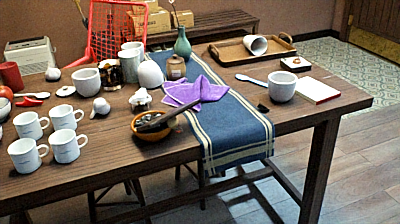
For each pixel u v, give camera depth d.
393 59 2.996
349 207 1.610
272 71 1.262
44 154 0.837
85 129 0.971
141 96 1.013
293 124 0.985
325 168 1.242
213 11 3.043
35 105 1.107
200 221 1.573
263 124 0.948
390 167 1.837
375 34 3.125
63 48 2.707
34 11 2.497
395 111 2.326
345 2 3.362
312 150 1.236
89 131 0.961
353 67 2.973
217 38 2.943
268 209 1.620
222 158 0.930
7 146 0.915
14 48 2.308
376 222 1.523
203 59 1.392
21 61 2.354
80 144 0.909
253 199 1.678
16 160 0.791
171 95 1.090
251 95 1.108
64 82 1.250
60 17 2.587
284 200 1.668
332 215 1.574
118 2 2.121
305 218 1.392
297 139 2.091
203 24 2.781
